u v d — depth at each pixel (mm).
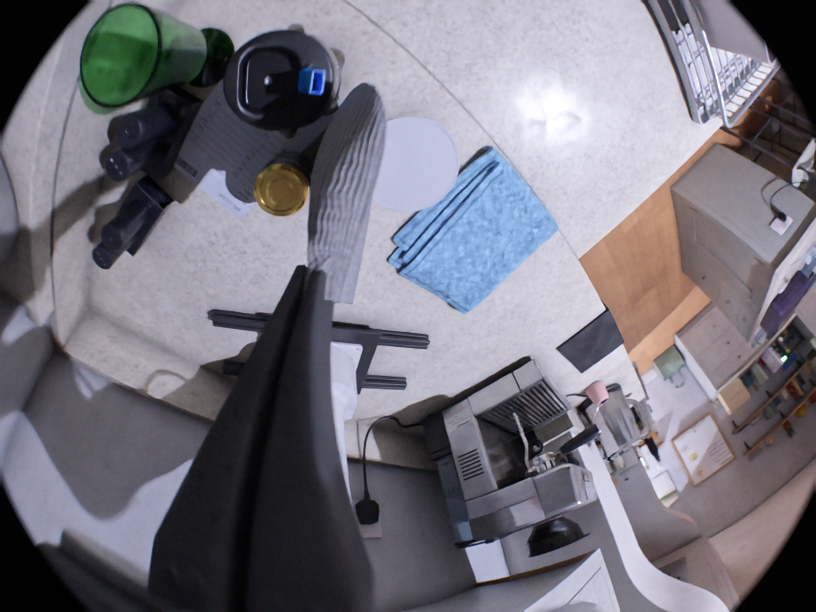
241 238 348
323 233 91
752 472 1629
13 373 158
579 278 499
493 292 487
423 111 285
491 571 650
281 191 263
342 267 96
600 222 420
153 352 426
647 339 2646
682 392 2779
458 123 299
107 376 334
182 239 326
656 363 3026
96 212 259
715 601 296
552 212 397
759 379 1870
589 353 681
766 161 989
